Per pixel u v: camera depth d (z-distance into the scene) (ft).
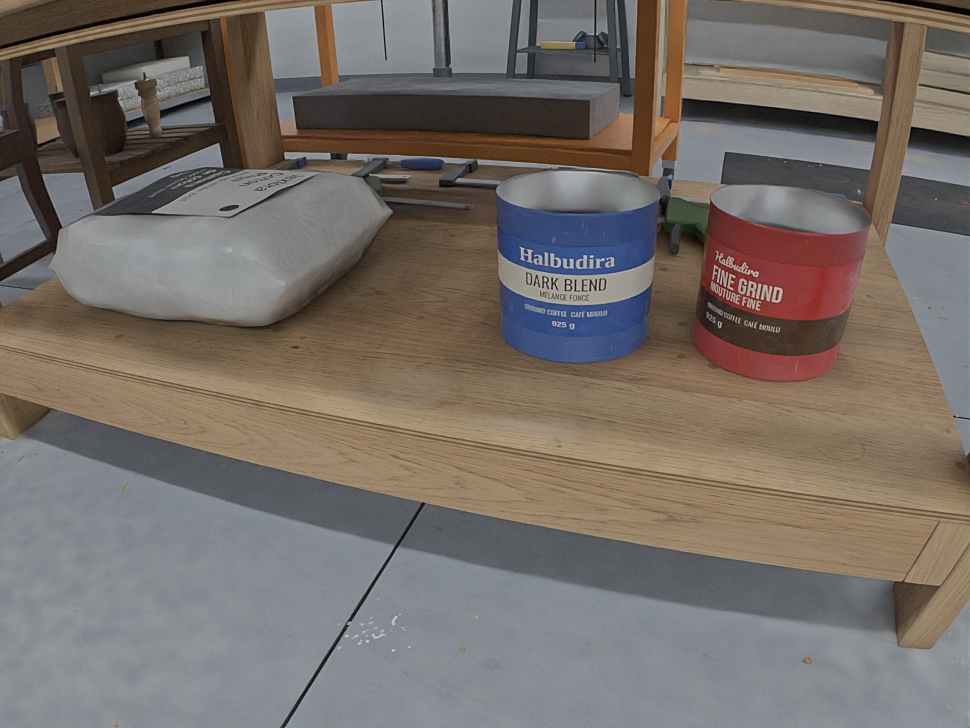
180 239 2.254
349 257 2.689
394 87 5.472
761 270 1.903
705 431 1.889
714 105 10.073
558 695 1.860
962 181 6.768
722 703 1.800
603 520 1.918
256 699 1.825
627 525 1.902
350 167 4.422
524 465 1.878
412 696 1.860
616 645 2.013
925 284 4.281
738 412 1.962
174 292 2.320
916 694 1.736
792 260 1.845
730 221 1.916
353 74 11.875
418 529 2.481
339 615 2.127
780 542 1.773
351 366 2.224
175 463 2.803
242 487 2.677
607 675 1.916
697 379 2.119
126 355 2.322
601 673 1.923
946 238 5.092
